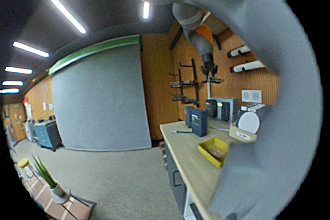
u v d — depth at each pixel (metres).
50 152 0.964
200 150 0.323
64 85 1.301
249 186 0.055
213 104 0.670
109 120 1.618
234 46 0.465
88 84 1.455
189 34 0.422
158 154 1.615
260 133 0.087
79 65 1.347
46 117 1.371
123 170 1.163
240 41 0.392
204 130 0.457
